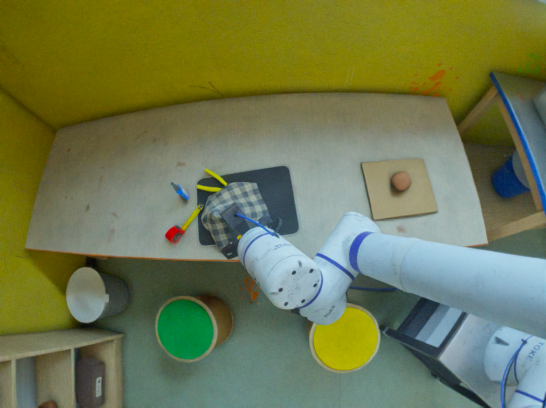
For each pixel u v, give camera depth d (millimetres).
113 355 1085
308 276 408
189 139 920
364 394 1029
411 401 983
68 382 761
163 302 1265
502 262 219
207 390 1094
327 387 1061
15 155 831
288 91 958
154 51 728
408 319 958
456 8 535
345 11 610
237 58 792
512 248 1176
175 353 896
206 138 914
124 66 769
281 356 1135
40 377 766
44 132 996
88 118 1022
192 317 943
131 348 1185
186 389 1099
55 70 715
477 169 1137
